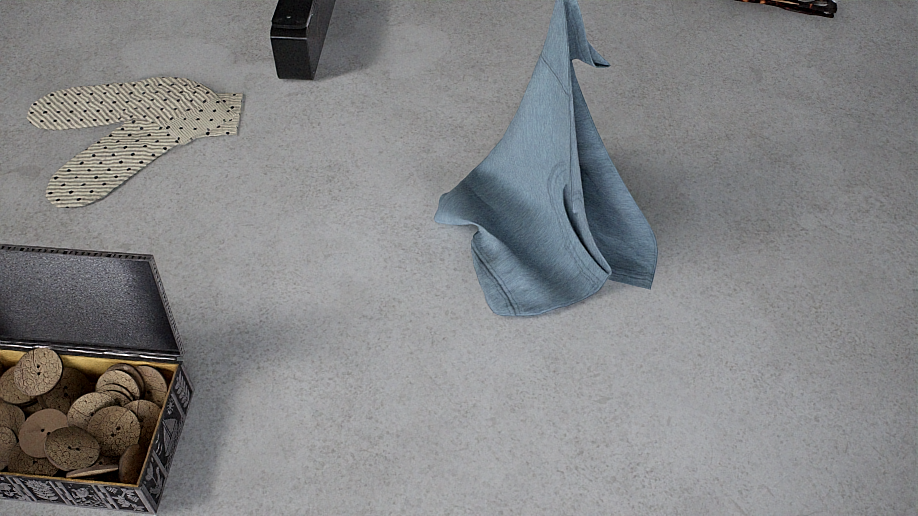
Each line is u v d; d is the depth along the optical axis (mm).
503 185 875
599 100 981
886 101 987
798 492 683
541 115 739
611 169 780
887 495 682
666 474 693
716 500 679
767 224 864
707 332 780
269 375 747
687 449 707
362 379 746
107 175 893
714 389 743
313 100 976
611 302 801
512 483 687
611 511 673
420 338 773
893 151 934
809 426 721
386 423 719
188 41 1043
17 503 670
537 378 748
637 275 818
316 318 786
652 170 911
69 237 844
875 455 704
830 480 690
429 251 837
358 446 706
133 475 656
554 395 738
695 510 673
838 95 992
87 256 627
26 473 658
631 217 818
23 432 670
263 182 894
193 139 929
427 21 1072
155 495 665
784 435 715
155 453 658
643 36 1058
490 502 676
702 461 700
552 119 730
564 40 655
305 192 885
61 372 698
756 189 895
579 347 769
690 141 939
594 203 852
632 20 1078
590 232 757
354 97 980
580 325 784
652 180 901
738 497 680
